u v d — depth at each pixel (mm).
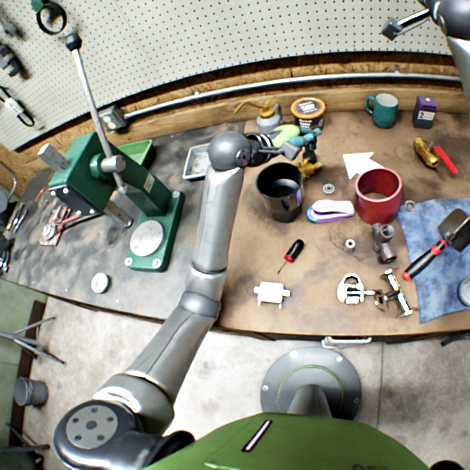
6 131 1007
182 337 389
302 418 300
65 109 895
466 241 452
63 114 921
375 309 491
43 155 386
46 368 1666
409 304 469
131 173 599
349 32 536
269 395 1169
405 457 159
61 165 422
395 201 496
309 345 1281
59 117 936
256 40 615
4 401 1353
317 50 611
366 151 692
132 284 709
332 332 498
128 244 789
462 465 640
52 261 881
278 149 383
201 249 465
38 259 922
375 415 985
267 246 643
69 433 178
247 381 1277
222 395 1272
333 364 1154
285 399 1062
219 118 920
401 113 725
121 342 1608
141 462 161
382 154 670
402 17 446
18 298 1728
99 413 214
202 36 618
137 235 724
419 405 925
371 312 491
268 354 1322
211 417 1220
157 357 333
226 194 416
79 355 1645
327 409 602
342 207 591
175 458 160
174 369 331
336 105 783
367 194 626
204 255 466
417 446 813
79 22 551
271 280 597
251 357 1340
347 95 737
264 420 289
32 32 549
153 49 662
